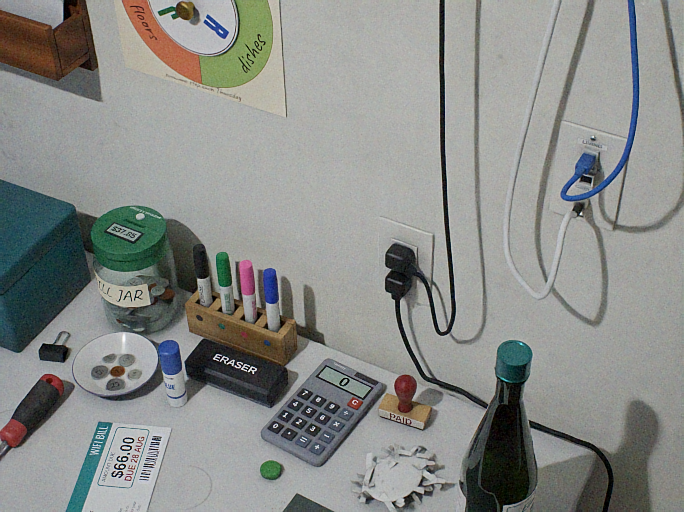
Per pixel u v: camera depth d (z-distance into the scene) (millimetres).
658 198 1101
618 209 1133
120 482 1309
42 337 1489
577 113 1089
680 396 1245
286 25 1207
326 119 1261
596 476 1397
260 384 1380
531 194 1178
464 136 1176
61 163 1566
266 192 1387
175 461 1332
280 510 1278
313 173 1324
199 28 1266
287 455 1336
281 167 1346
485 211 1225
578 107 1084
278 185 1368
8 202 1488
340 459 1330
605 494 1409
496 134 1154
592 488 1415
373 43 1162
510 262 1164
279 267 1463
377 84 1193
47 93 1487
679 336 1194
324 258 1407
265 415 1382
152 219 1434
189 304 1455
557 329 1278
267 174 1366
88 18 1355
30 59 1343
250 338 1435
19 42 1335
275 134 1317
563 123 1098
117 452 1342
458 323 1355
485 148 1172
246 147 1355
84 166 1543
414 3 1107
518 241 1227
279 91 1268
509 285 1274
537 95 1099
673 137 1051
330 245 1386
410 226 1293
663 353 1219
